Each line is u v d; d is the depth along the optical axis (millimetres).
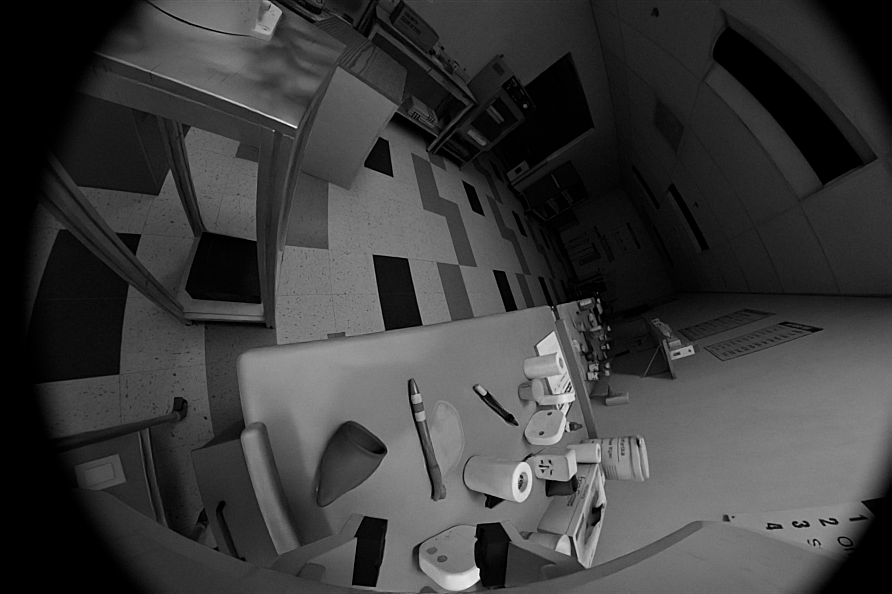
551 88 6299
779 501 172
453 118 2237
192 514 310
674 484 360
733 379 606
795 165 610
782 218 827
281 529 73
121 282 348
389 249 1508
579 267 6533
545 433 306
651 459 483
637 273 5415
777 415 335
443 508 181
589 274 6334
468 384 285
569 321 1256
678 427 552
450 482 202
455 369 278
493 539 54
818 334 459
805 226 665
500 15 1404
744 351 730
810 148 464
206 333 567
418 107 1909
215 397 525
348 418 160
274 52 163
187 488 336
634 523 316
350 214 1334
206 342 558
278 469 104
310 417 137
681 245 3091
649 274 5200
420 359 243
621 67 1754
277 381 129
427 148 2420
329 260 1125
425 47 1332
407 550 135
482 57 1828
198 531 263
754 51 477
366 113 918
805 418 264
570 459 295
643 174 3324
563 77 4122
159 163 431
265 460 87
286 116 166
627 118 2558
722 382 634
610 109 2830
